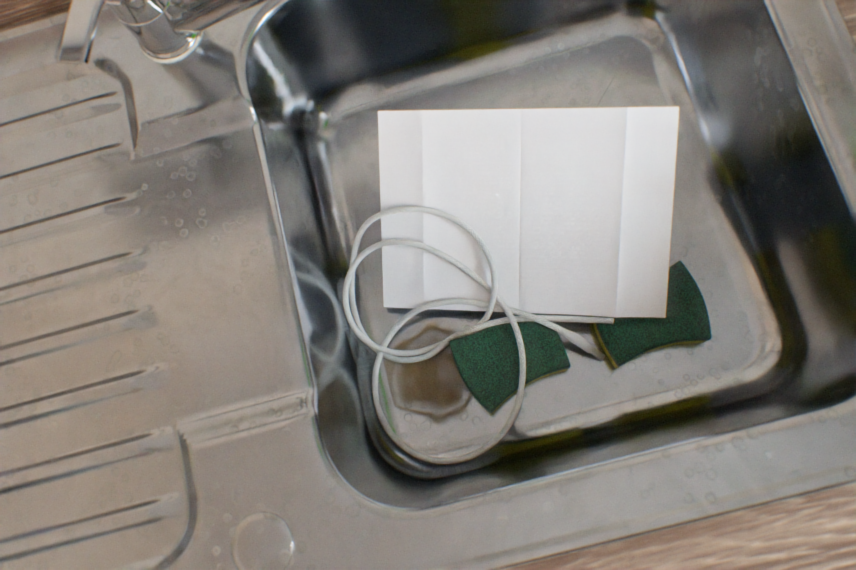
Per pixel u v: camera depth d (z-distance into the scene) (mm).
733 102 579
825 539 422
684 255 616
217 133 541
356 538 452
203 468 474
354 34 612
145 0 485
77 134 555
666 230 557
